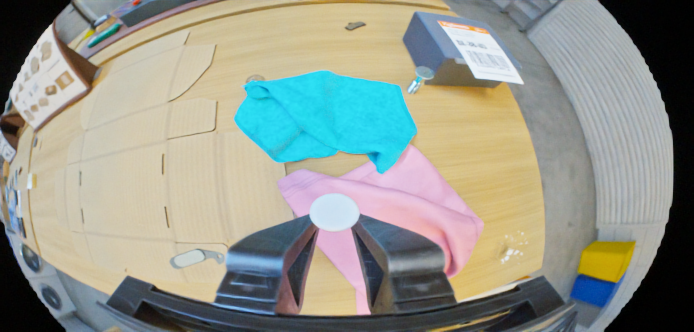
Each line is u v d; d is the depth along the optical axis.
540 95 1.184
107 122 0.245
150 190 0.228
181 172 0.234
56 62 0.127
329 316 0.051
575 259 0.957
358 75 0.263
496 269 0.222
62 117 0.250
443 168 0.244
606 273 0.566
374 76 0.263
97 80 0.265
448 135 0.251
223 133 0.243
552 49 1.127
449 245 0.198
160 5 0.259
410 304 0.051
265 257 0.065
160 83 0.256
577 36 0.721
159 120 0.245
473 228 0.205
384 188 0.220
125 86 0.257
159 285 0.207
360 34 0.278
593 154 1.079
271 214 0.228
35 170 0.223
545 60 1.281
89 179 0.227
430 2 0.308
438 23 0.200
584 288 0.743
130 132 0.242
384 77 0.263
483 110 0.260
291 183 0.227
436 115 0.256
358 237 0.118
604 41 0.433
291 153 0.235
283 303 0.060
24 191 0.205
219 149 0.240
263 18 0.284
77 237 0.206
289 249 0.072
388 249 0.070
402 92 0.260
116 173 0.230
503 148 0.251
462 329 0.053
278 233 0.088
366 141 0.231
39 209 0.206
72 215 0.213
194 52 0.267
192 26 0.300
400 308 0.050
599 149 0.998
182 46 0.270
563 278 0.929
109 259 0.205
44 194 0.215
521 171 0.246
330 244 0.220
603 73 0.680
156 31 0.286
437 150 0.248
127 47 0.281
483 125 0.256
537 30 1.146
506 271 0.221
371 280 0.091
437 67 0.216
